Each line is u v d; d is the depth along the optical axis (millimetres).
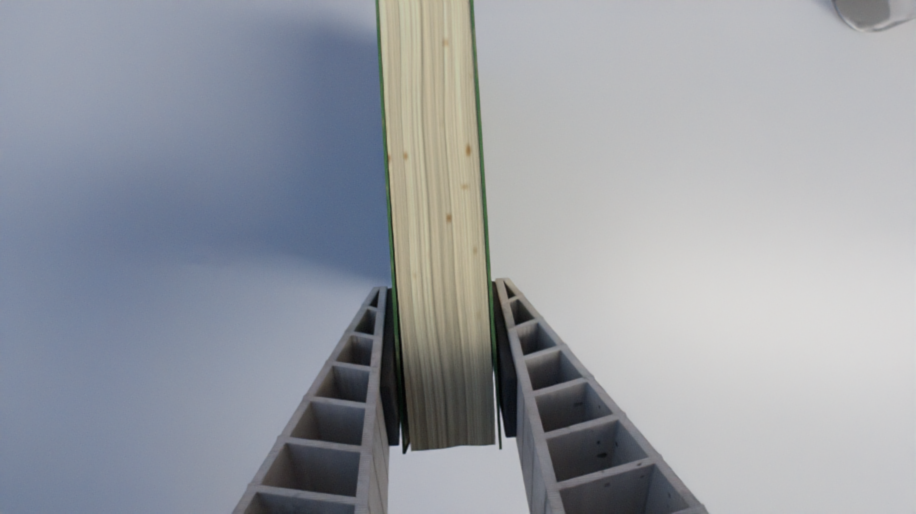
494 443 104
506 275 262
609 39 254
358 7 260
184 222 270
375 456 83
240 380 272
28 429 282
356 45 261
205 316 271
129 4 267
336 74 262
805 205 252
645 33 253
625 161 256
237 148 266
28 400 281
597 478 73
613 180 257
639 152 256
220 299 270
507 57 257
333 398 99
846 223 251
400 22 101
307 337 269
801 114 250
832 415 256
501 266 262
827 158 250
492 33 257
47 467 282
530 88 257
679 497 70
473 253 102
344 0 260
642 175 256
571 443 82
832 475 257
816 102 249
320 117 263
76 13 269
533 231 260
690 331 258
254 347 271
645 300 259
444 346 103
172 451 276
